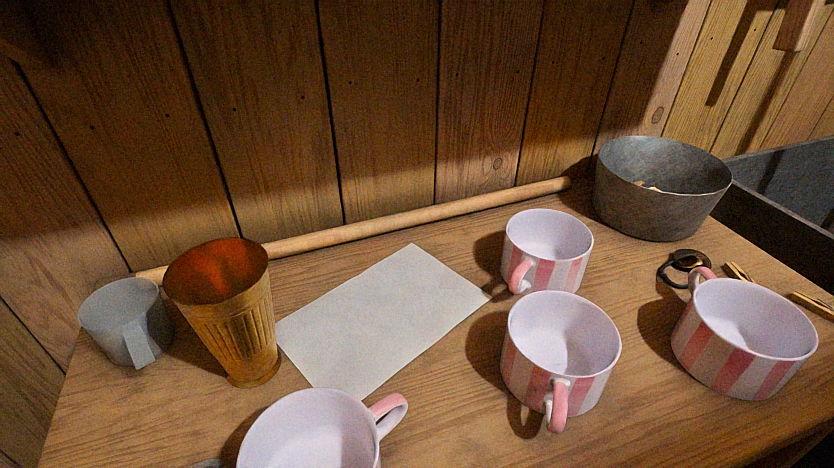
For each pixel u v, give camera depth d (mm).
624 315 495
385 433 363
